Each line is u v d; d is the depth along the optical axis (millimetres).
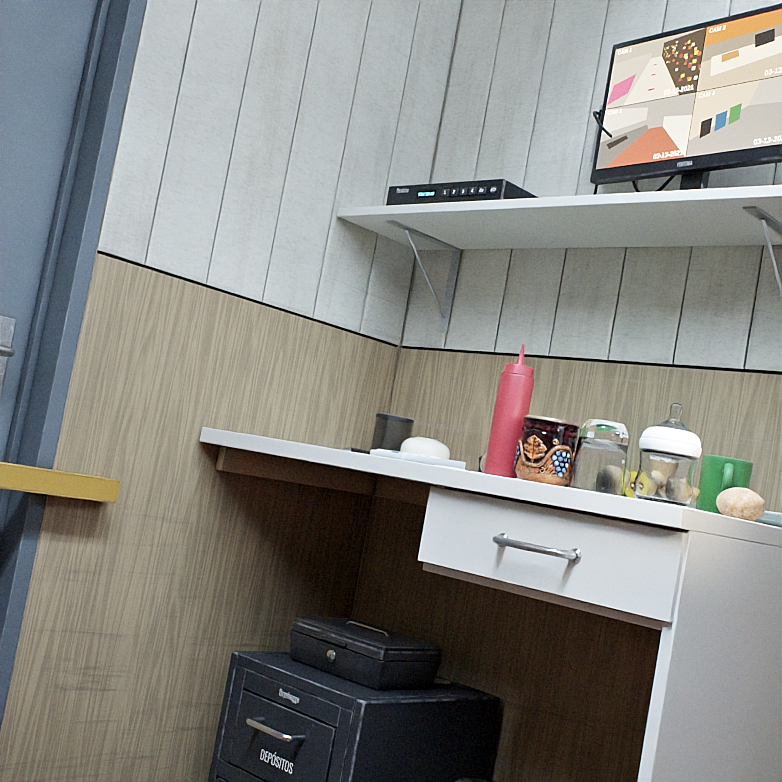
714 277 2004
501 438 1674
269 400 2238
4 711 1872
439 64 2524
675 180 2095
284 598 2310
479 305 2367
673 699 1437
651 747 1418
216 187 2102
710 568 1482
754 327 1935
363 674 1974
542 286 2262
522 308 2287
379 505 2460
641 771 1421
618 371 2105
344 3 2300
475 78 2491
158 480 2059
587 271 2193
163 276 2032
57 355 1895
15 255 1917
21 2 1889
